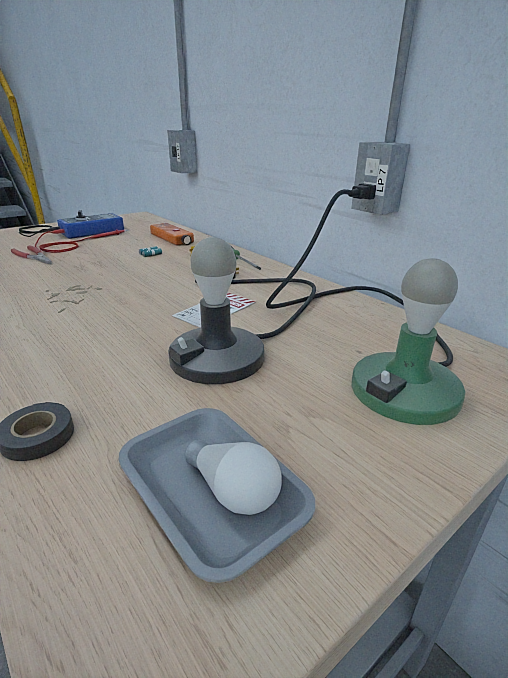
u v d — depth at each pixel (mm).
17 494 375
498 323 676
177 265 963
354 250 864
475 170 635
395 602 927
